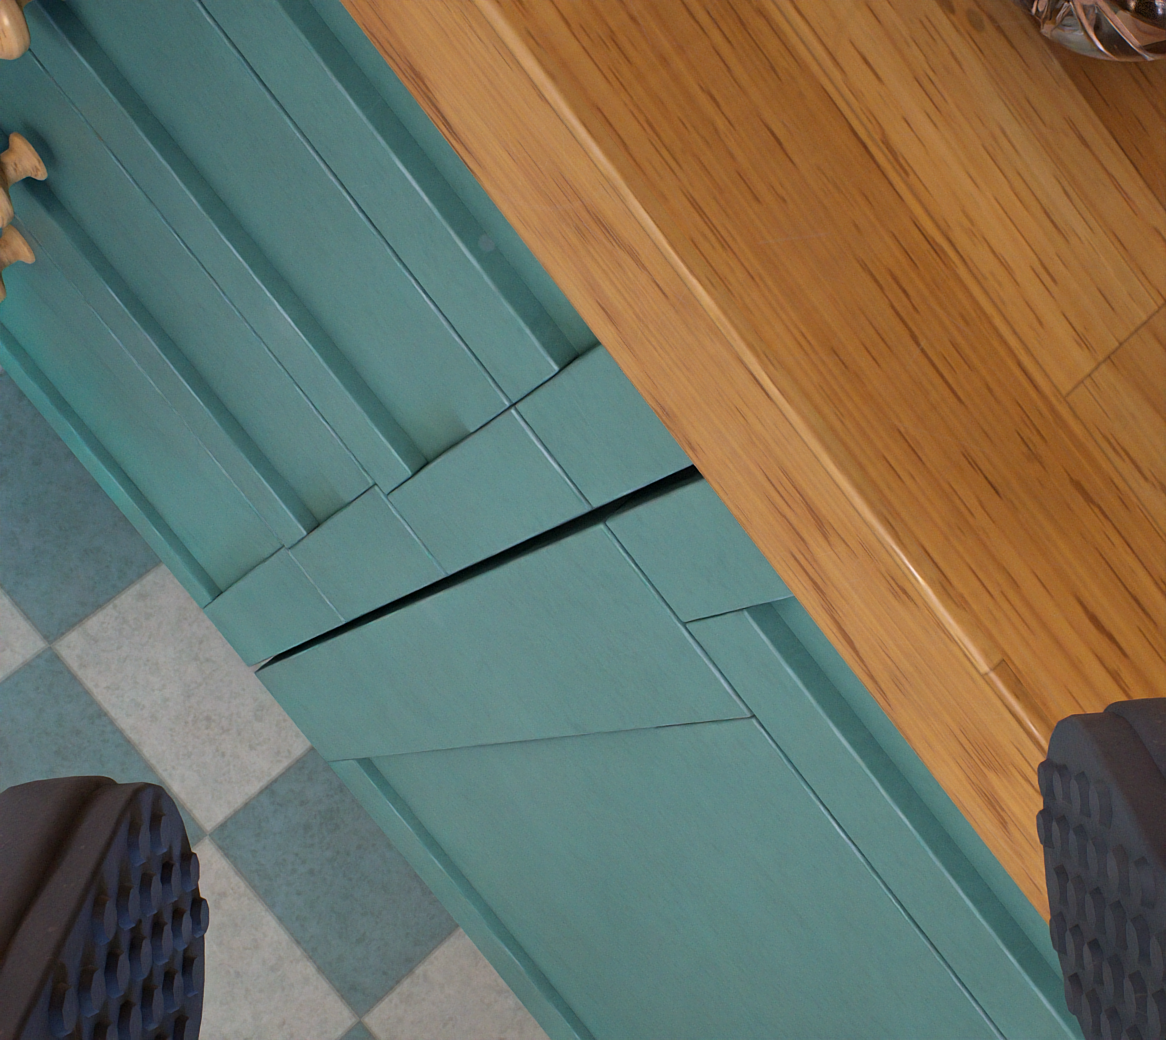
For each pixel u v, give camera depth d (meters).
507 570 0.526
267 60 0.418
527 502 0.476
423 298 0.440
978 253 0.276
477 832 0.834
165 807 0.118
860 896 0.478
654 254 0.259
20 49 0.479
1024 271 0.279
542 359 0.409
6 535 1.079
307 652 0.826
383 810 0.941
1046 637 0.269
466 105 0.273
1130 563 0.278
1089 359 0.281
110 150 0.560
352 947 1.118
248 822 1.106
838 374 0.263
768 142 0.265
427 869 0.955
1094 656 0.272
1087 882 0.111
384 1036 1.116
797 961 0.583
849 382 0.263
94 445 0.917
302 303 0.535
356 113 0.400
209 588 0.927
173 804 0.120
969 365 0.272
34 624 1.077
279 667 0.903
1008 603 0.267
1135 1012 0.099
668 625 0.456
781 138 0.266
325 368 0.535
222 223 0.529
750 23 0.267
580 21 0.256
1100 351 0.282
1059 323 0.280
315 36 0.398
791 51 0.269
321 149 0.428
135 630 1.099
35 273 0.746
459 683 0.653
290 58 0.408
